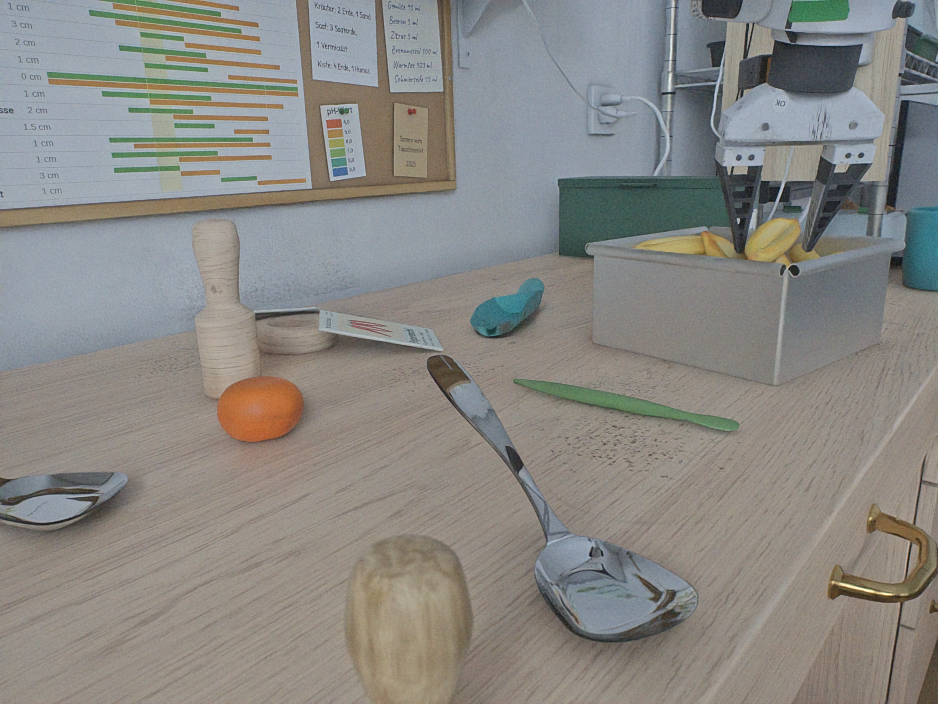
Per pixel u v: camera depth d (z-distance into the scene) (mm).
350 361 635
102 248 706
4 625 283
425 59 985
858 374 560
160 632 276
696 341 583
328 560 322
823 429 454
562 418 485
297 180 857
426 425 479
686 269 577
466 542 334
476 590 297
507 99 1151
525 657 257
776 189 1418
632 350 637
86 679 252
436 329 743
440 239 1080
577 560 304
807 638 391
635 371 583
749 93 513
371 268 982
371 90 923
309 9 833
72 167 665
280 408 444
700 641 262
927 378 547
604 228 1166
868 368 574
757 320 537
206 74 751
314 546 334
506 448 342
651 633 251
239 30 771
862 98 496
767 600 285
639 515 354
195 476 412
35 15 624
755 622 272
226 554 329
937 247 840
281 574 312
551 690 240
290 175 848
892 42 1197
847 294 583
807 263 513
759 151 518
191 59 736
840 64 471
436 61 1002
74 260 688
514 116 1171
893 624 905
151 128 715
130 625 281
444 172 1051
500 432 351
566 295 899
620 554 304
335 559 323
